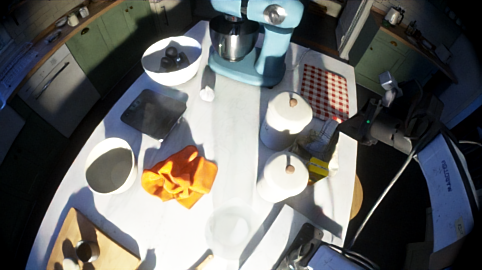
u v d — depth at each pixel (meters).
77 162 0.512
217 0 0.513
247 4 0.486
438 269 0.057
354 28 1.931
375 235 1.174
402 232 1.154
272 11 0.468
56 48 0.957
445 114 1.300
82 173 0.494
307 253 0.299
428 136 0.156
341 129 0.391
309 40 2.553
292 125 0.434
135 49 1.917
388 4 1.405
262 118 0.634
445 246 0.068
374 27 1.483
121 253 0.373
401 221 1.212
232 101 0.667
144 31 1.914
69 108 1.328
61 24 1.095
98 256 0.352
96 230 0.393
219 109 0.646
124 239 0.411
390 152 1.600
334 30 2.877
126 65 1.885
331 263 0.227
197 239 0.432
